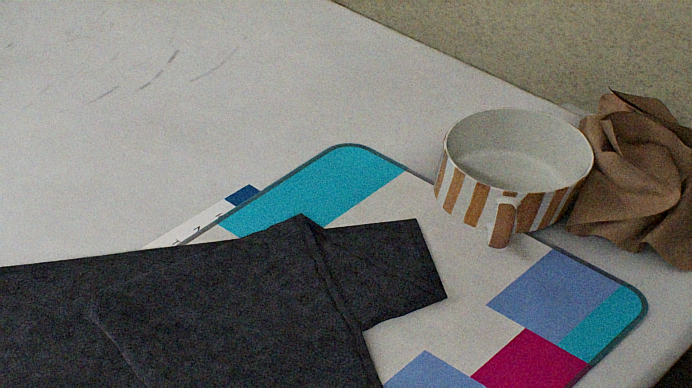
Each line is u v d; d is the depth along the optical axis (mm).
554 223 781
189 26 934
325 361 672
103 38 918
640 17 892
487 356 691
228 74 889
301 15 952
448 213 781
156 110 853
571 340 703
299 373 666
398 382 674
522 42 1013
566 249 763
